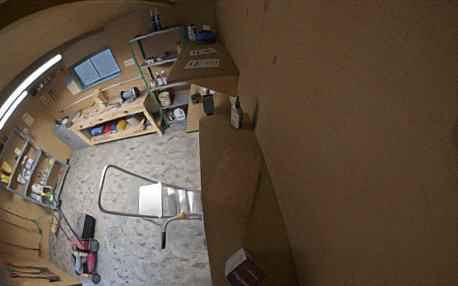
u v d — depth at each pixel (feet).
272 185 1.256
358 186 0.348
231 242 0.951
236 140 1.589
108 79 5.105
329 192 0.511
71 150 6.952
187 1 3.472
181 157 6.959
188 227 4.897
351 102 0.348
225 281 0.749
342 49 0.311
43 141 3.968
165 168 6.540
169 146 7.389
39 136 3.574
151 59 4.575
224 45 3.072
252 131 1.677
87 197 5.057
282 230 0.997
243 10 1.132
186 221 5.046
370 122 0.285
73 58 3.224
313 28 0.399
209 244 0.937
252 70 1.357
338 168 0.454
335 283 0.348
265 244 0.933
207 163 1.403
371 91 0.257
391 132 0.214
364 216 0.304
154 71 5.931
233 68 2.011
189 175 6.350
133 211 5.067
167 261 3.944
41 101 3.431
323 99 0.489
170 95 7.536
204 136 1.624
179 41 4.613
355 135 0.355
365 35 0.200
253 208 1.127
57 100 4.323
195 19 4.251
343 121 0.403
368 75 0.250
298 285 0.680
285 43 0.645
